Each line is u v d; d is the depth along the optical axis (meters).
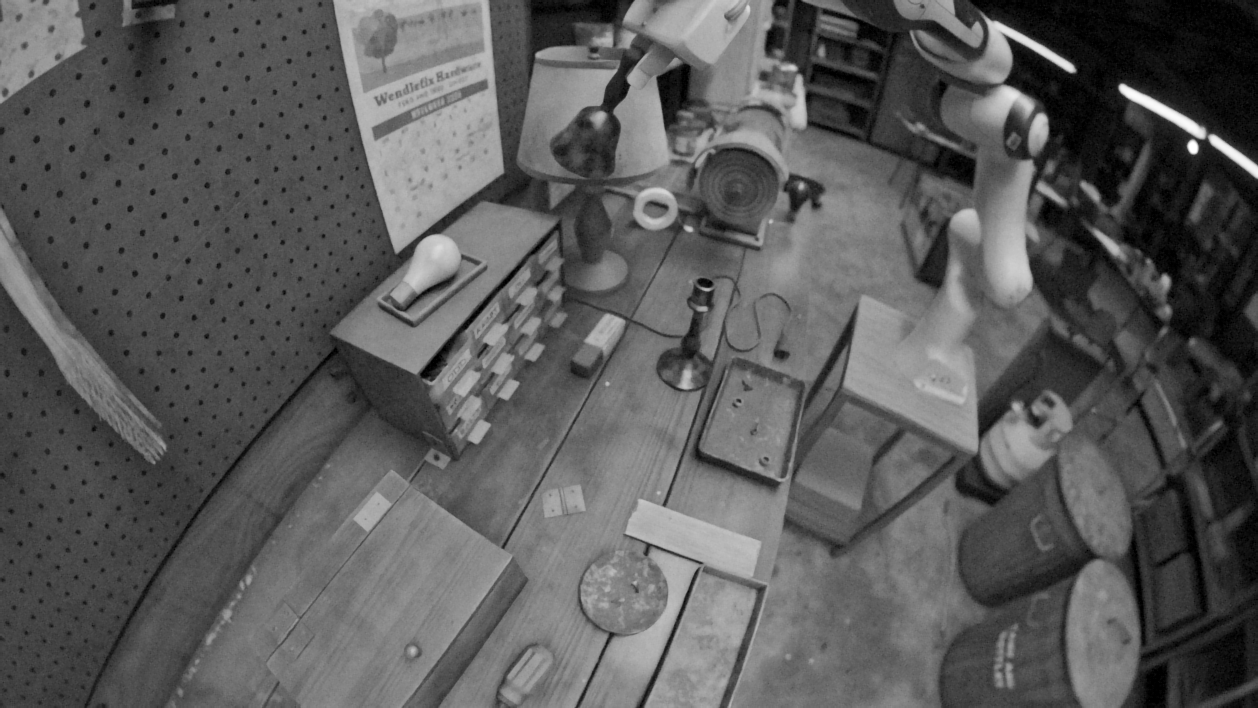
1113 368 0.809
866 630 1.022
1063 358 0.998
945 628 0.960
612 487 0.530
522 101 0.696
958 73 0.356
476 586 0.339
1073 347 0.949
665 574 0.450
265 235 0.347
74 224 0.150
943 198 2.159
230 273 0.319
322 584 0.321
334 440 0.541
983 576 0.968
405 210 0.533
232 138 0.272
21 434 0.117
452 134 0.563
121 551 0.213
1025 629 0.596
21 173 0.089
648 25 0.326
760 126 0.791
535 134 0.564
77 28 0.084
